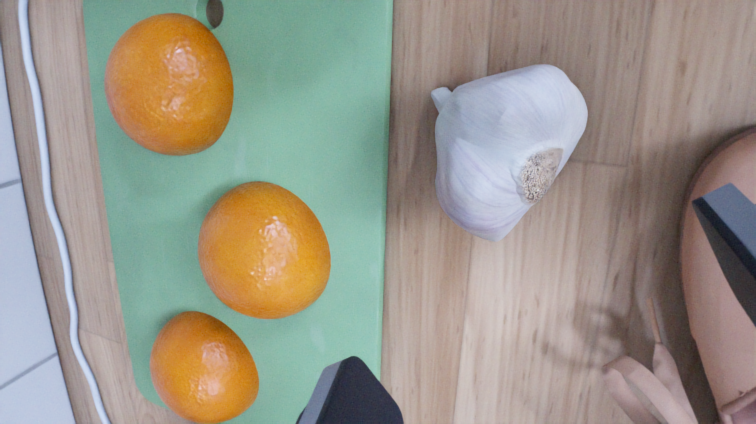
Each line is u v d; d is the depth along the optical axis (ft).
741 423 0.665
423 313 0.892
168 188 0.997
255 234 0.829
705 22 0.612
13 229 1.210
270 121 0.865
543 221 0.768
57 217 1.195
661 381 0.678
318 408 0.327
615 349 0.781
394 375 0.955
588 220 0.742
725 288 0.593
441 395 0.928
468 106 0.603
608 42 0.664
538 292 0.803
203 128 0.863
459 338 0.880
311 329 0.962
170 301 1.090
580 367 0.812
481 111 0.589
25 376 1.283
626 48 0.658
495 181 0.611
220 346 1.008
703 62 0.627
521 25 0.700
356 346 0.935
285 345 0.999
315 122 0.834
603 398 0.812
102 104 1.002
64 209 1.183
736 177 0.574
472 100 0.599
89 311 1.261
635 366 0.673
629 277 0.742
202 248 0.875
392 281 0.897
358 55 0.774
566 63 0.692
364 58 0.772
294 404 1.039
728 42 0.609
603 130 0.699
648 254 0.723
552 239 0.771
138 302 1.133
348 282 0.900
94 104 1.011
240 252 0.829
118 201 1.063
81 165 1.115
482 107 0.589
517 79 0.585
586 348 0.799
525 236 0.785
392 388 0.965
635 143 0.688
